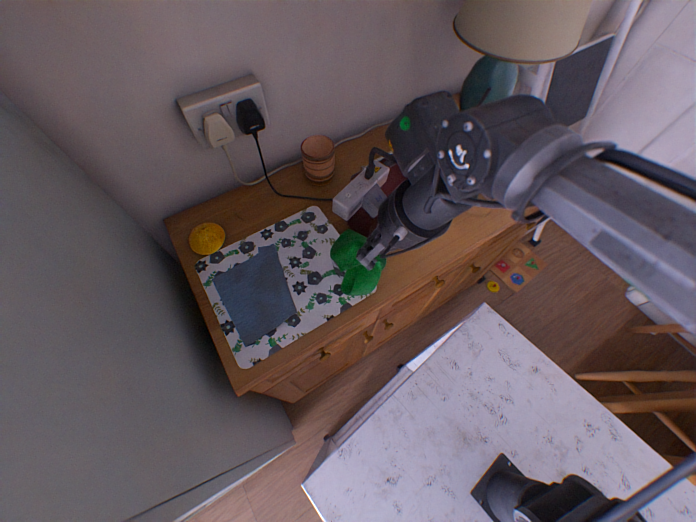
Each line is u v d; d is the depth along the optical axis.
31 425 0.189
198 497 0.324
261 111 0.563
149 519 0.243
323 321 0.540
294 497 1.052
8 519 0.153
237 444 0.509
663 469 0.429
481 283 1.452
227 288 0.569
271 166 0.730
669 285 0.132
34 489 0.172
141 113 0.491
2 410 0.177
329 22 0.542
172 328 0.504
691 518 0.403
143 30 0.415
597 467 0.430
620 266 0.148
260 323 0.534
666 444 1.127
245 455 0.518
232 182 0.703
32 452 0.181
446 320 1.362
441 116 0.251
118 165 0.534
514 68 0.647
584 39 1.067
